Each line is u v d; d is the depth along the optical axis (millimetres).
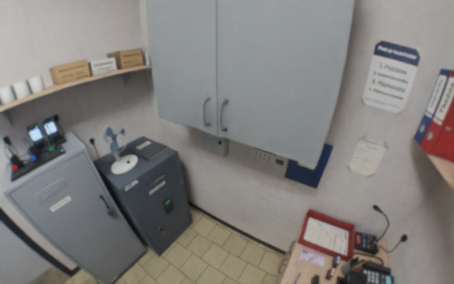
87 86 996
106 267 1064
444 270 327
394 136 633
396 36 459
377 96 613
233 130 725
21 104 638
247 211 1498
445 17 300
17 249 676
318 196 1026
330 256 825
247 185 1339
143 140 1422
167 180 1312
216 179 1521
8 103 451
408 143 601
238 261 1480
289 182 1106
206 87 696
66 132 952
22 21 479
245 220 1583
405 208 711
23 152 706
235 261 1480
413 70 474
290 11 403
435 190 561
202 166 1545
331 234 946
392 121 615
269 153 1049
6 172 547
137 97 1406
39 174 593
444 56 368
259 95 589
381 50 520
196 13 552
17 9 424
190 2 539
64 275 1030
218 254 1541
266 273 1369
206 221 1882
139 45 1235
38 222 602
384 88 580
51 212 669
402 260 612
